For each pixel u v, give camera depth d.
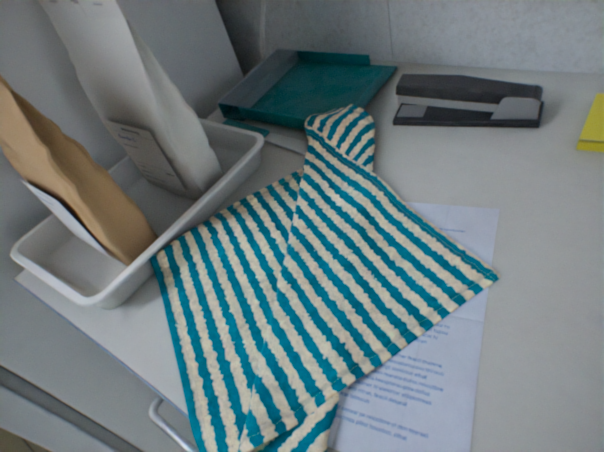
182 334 0.401
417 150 0.491
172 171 0.490
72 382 0.695
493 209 0.409
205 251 0.465
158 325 0.418
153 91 0.419
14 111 0.346
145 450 0.868
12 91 0.335
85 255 0.509
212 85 0.731
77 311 0.458
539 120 0.462
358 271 0.389
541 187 0.412
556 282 0.347
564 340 0.318
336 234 0.426
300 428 0.314
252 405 0.326
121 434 0.807
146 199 0.554
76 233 0.489
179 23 0.655
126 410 0.798
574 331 0.320
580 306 0.331
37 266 0.467
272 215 0.476
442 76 0.490
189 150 0.472
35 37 0.524
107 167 0.631
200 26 0.683
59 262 0.512
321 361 0.340
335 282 0.387
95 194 0.407
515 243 0.379
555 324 0.326
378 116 0.553
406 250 0.399
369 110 0.567
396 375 0.328
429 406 0.309
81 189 0.394
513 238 0.383
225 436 0.328
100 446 0.778
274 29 0.732
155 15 0.624
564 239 0.371
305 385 0.333
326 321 0.364
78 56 0.454
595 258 0.353
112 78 0.438
